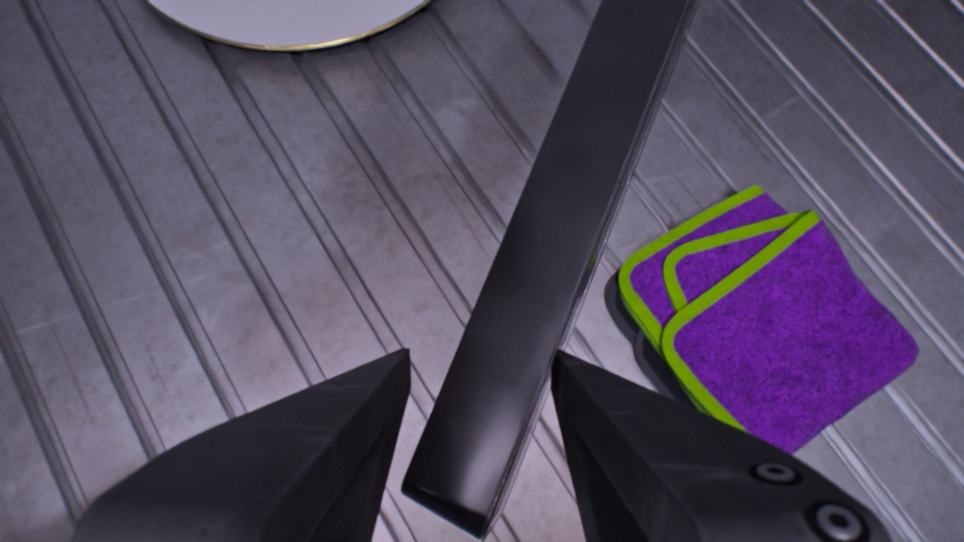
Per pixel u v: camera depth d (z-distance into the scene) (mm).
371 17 455
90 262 413
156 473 79
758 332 383
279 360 396
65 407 384
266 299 421
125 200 440
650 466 84
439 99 457
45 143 439
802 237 401
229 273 413
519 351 128
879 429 392
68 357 394
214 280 411
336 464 94
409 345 401
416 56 468
